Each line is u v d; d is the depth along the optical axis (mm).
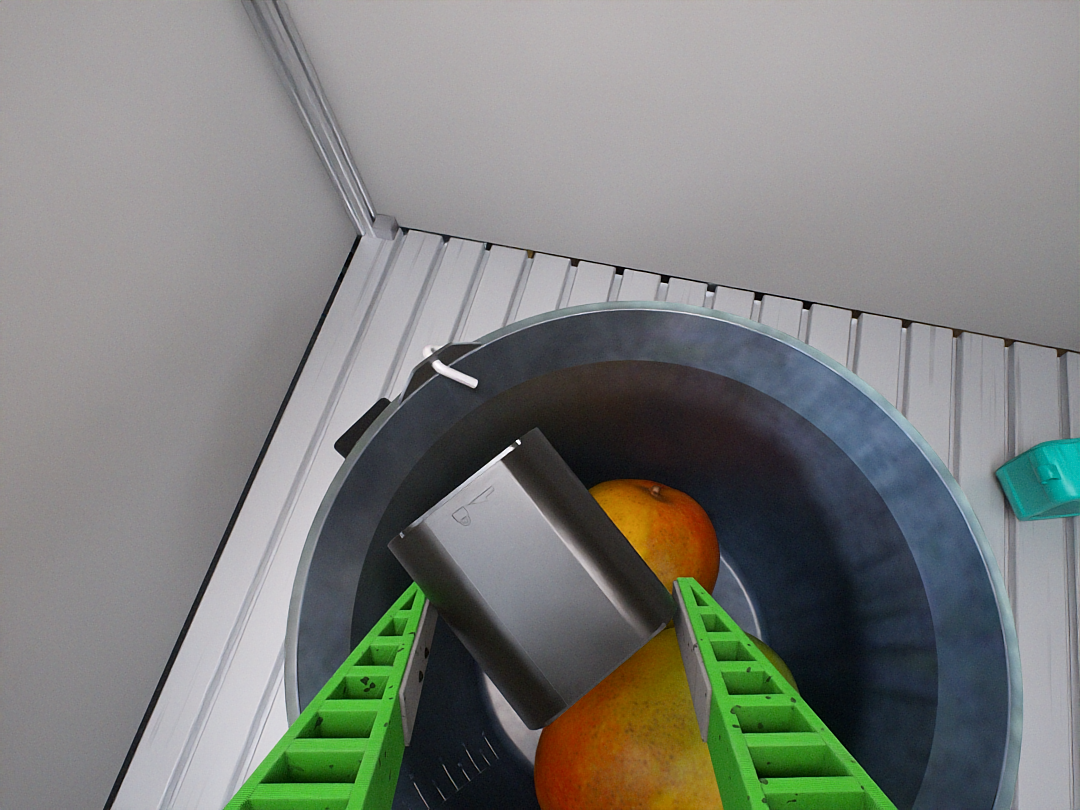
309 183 581
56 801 441
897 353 602
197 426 505
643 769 310
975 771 277
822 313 622
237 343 531
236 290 516
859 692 374
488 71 480
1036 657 497
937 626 320
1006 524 548
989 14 358
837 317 620
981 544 302
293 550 559
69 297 373
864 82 413
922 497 326
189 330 474
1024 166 437
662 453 473
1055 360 591
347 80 522
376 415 571
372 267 670
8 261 334
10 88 317
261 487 583
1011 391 588
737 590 522
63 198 357
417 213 659
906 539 339
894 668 348
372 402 610
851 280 585
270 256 549
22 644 390
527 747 486
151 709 1368
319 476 584
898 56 392
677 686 333
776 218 540
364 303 653
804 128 455
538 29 438
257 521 571
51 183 348
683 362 383
